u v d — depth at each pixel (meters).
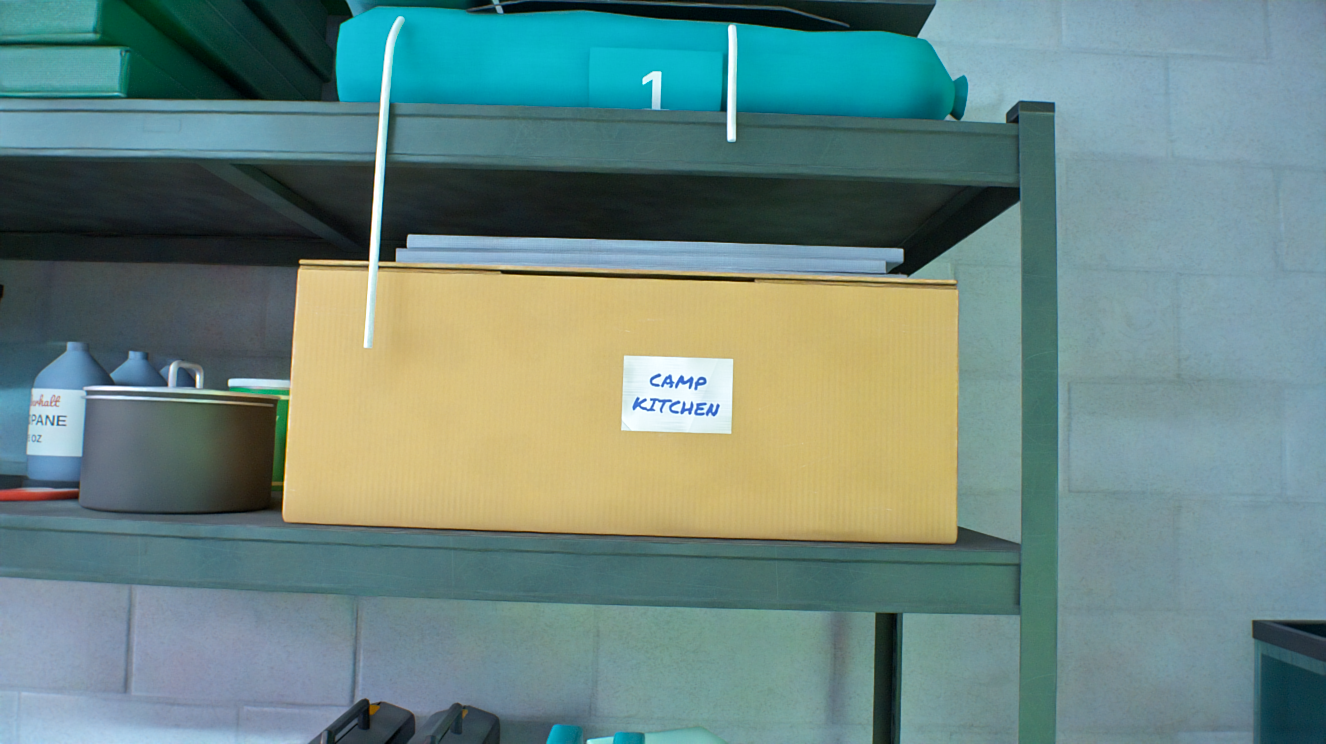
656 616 1.526
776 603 0.858
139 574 0.860
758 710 1.513
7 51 0.909
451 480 0.894
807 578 0.864
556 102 0.951
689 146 0.900
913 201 1.154
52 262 1.577
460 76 0.944
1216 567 1.537
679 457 0.897
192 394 0.943
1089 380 1.568
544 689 1.514
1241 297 1.578
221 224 1.400
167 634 1.518
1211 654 1.524
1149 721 1.514
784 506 0.893
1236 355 1.569
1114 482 1.549
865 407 0.902
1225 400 1.562
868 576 0.864
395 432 0.898
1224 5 1.626
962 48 1.615
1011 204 0.984
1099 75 1.613
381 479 0.894
